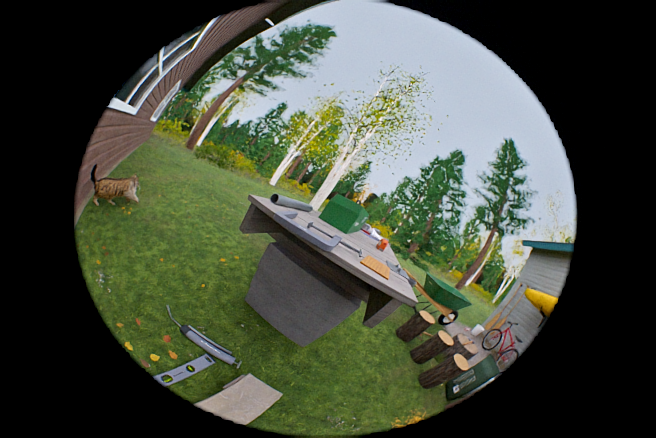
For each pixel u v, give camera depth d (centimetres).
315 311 57.5
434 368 34.9
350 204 76.0
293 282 62.8
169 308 33.1
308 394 22.8
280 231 72.9
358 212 73.7
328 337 75.3
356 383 35.1
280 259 66.3
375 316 31.4
